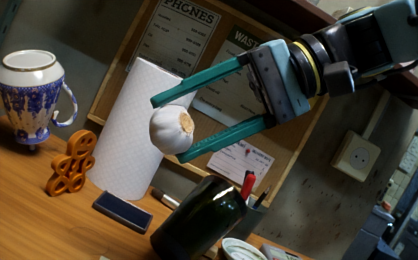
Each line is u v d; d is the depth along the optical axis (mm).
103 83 707
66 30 693
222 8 691
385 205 2034
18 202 419
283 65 354
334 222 815
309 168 783
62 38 696
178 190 776
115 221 525
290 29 721
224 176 763
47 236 393
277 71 355
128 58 703
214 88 723
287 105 364
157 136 339
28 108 488
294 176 785
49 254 364
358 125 770
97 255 417
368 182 800
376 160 790
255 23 700
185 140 348
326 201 802
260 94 389
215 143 370
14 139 535
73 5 683
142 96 575
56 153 634
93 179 606
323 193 797
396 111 769
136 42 697
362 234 2045
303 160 779
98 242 446
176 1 684
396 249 3474
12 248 333
